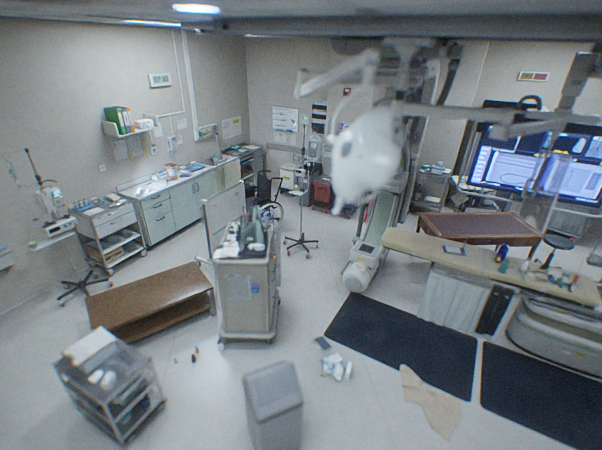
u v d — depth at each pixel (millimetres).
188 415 2787
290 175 6585
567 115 3231
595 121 3154
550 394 3022
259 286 3023
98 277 4371
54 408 2814
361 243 4231
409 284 4392
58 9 2229
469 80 5274
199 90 5515
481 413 2861
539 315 3236
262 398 2167
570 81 3094
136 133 4687
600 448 2620
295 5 1632
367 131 1828
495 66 5596
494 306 3276
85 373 2400
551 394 3022
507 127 2228
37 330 3558
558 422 2796
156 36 4571
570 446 2637
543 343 3282
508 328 3642
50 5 1821
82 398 2479
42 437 2608
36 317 3722
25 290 3928
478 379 3155
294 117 6379
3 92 3273
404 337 3574
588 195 3444
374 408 2879
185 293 3487
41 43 3442
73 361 2368
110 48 4069
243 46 6189
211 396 2941
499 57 5518
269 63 6155
